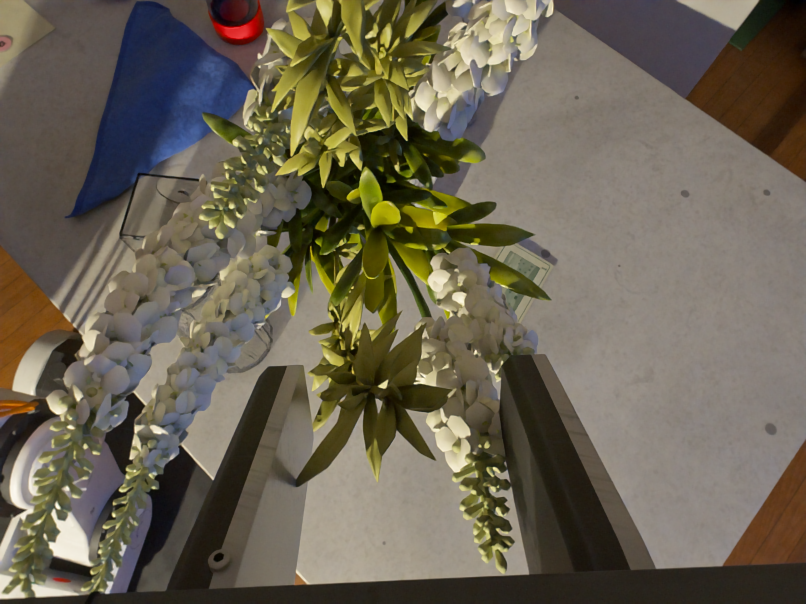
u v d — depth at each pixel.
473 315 0.164
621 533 0.072
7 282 1.440
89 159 0.725
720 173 0.743
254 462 0.088
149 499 1.027
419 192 0.227
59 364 1.123
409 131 0.222
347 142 0.140
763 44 1.773
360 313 0.141
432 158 0.237
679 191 0.732
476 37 0.158
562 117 0.767
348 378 0.125
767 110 1.686
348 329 0.146
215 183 0.113
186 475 1.133
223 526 0.076
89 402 0.150
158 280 0.170
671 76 1.011
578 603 0.052
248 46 0.794
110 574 0.165
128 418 1.147
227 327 0.193
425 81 0.171
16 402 0.604
